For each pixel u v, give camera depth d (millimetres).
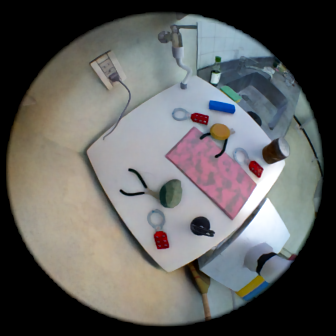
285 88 422
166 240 289
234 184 299
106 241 250
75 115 280
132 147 368
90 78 215
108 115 386
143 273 249
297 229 768
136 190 339
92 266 149
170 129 361
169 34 180
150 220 316
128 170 346
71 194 250
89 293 82
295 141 1048
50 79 119
